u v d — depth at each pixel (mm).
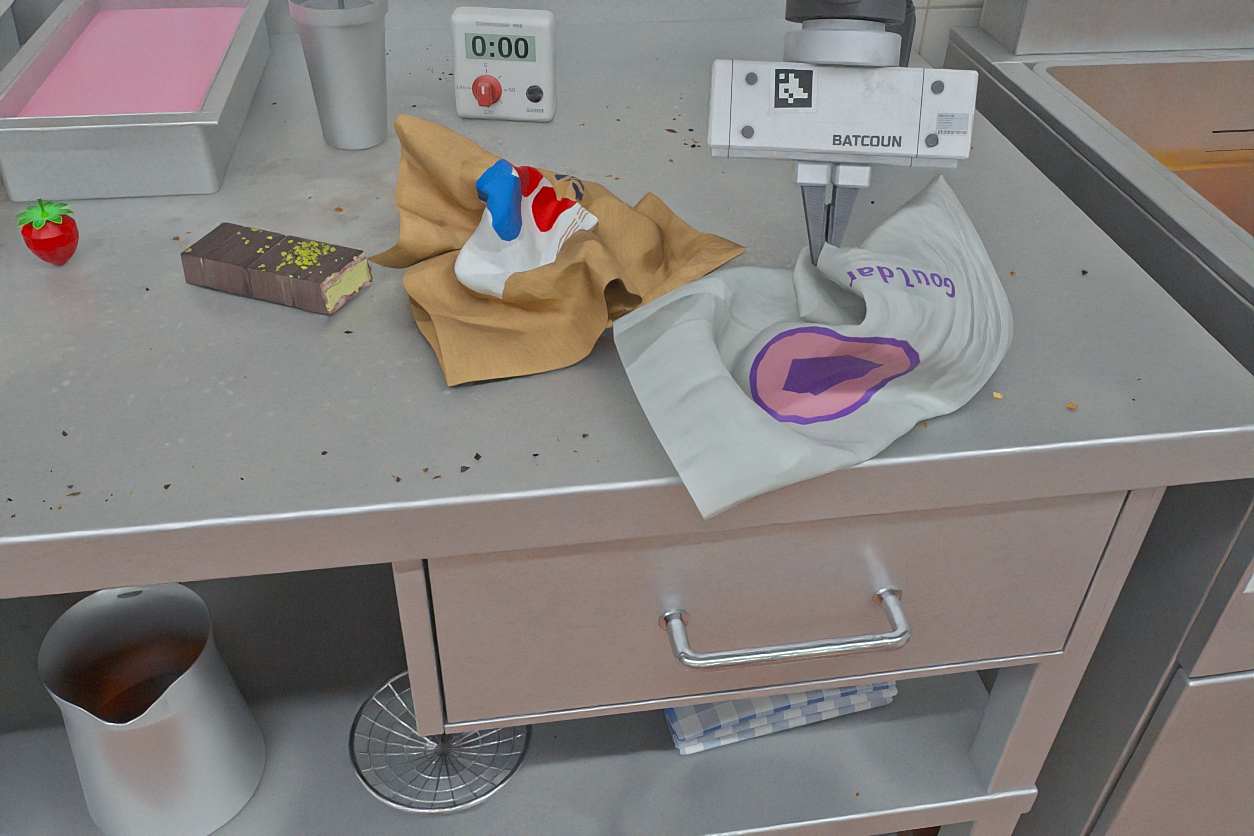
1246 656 795
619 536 558
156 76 835
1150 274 808
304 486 531
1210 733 855
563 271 612
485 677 629
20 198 753
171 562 521
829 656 603
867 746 890
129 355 614
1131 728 878
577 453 555
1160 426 583
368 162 817
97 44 888
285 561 533
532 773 864
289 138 848
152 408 577
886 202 784
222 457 547
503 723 658
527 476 541
